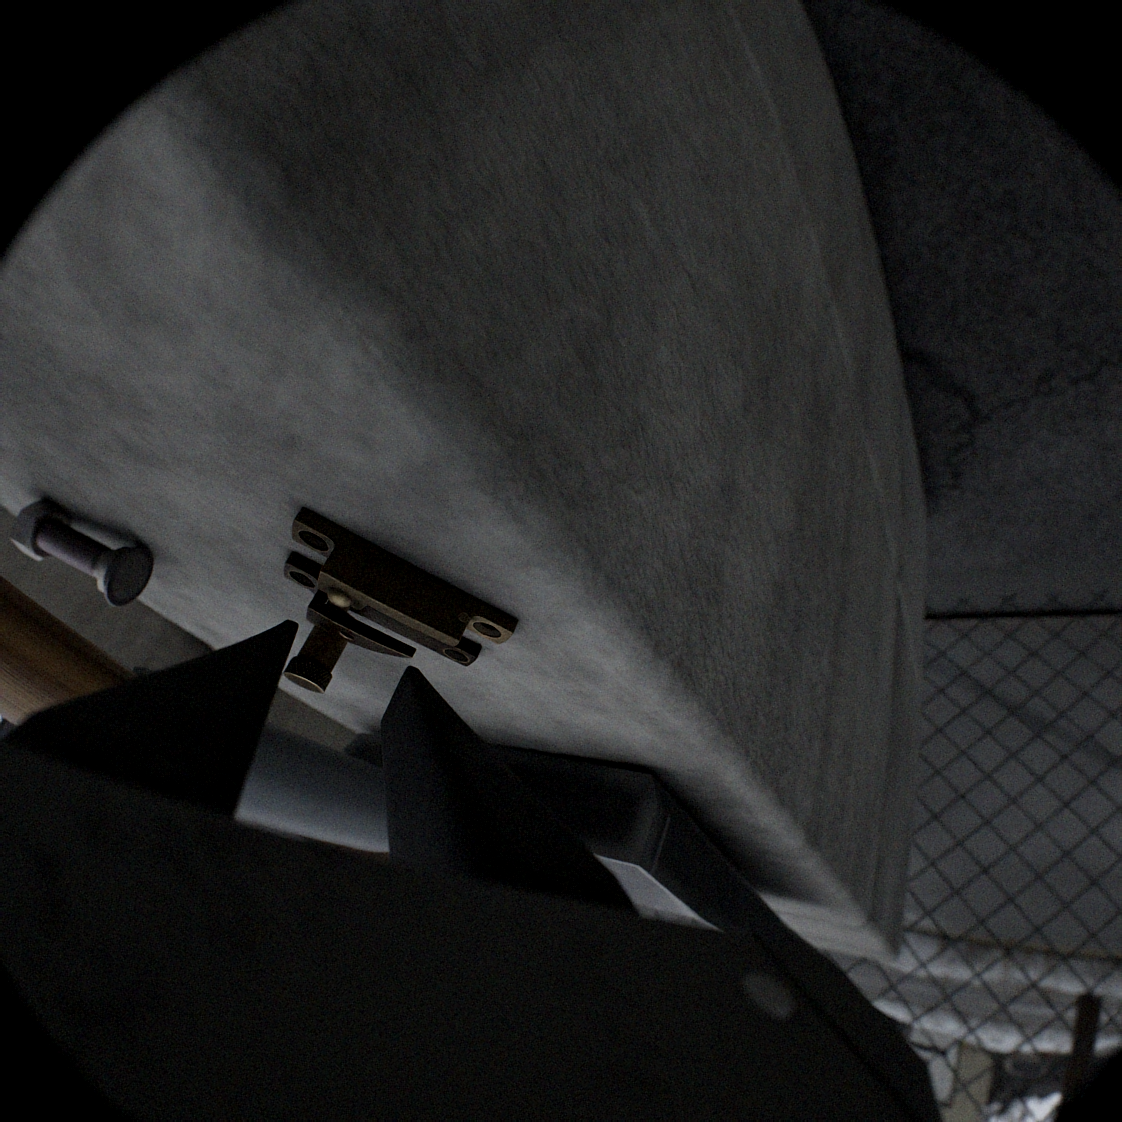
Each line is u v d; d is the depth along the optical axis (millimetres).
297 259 97
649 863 250
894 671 662
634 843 250
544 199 149
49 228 97
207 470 163
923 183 655
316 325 106
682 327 215
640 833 252
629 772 275
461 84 124
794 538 327
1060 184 588
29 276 110
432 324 118
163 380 132
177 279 103
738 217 275
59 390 149
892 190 675
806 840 340
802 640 335
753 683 266
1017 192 619
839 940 646
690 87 236
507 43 137
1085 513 974
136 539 230
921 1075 56
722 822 324
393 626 207
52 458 189
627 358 181
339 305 104
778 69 378
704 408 229
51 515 222
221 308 107
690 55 240
